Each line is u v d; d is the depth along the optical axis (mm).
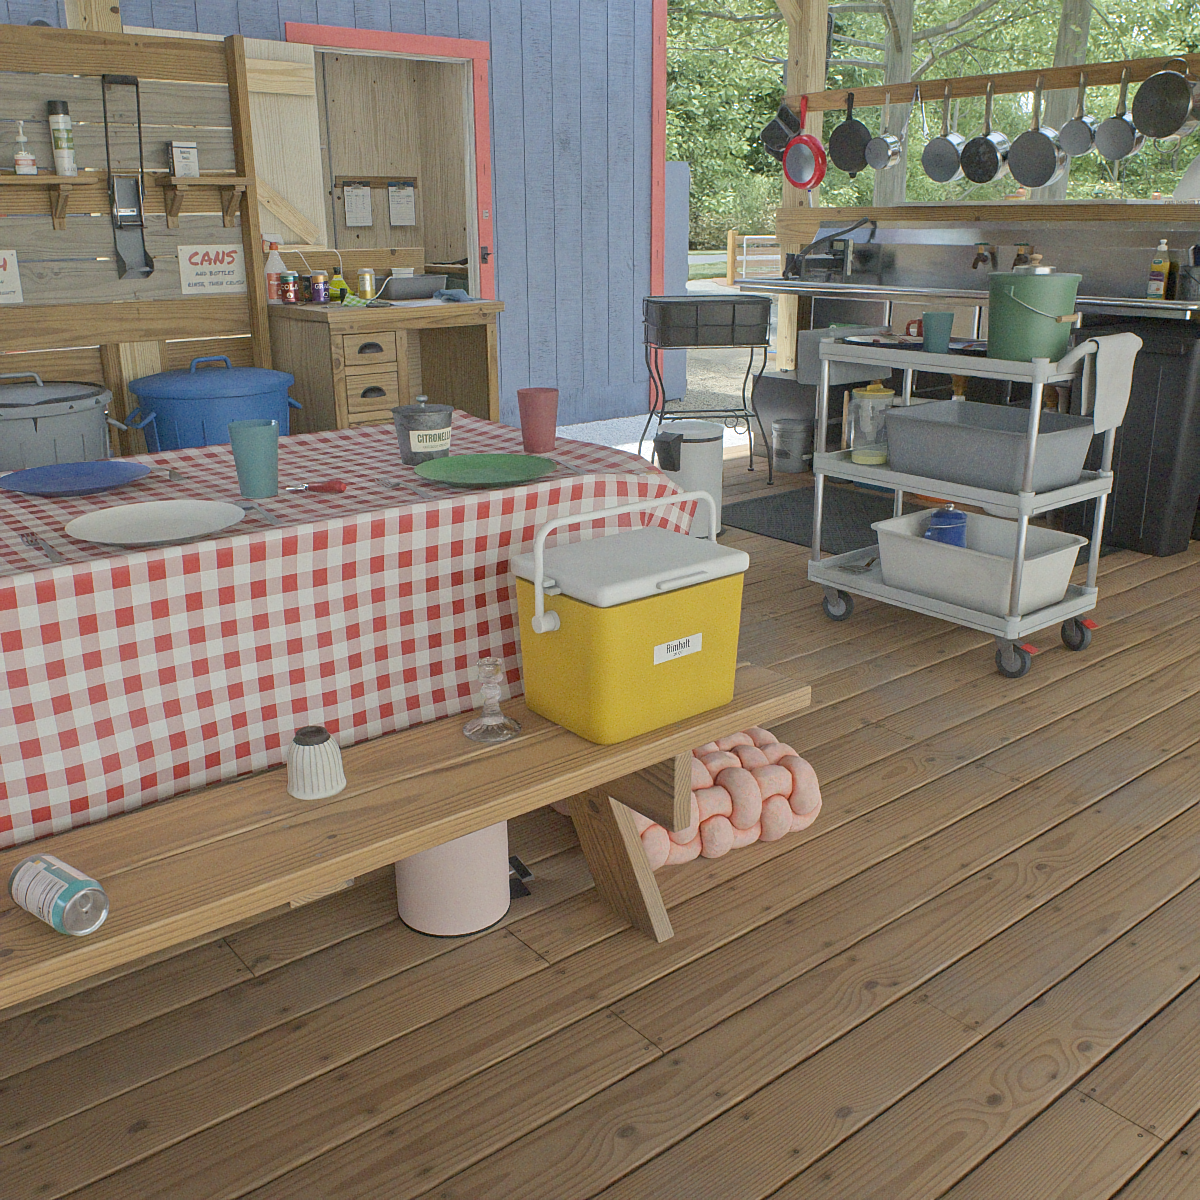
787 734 2850
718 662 1866
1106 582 4018
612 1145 1582
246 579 1712
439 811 1574
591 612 1693
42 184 3766
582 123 6713
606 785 1986
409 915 2063
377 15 5791
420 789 1636
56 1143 1585
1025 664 3139
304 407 4330
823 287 5279
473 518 1936
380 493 2015
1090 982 1910
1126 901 2137
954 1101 1655
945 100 5309
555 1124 1620
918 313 5006
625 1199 1493
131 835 1515
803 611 3743
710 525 1936
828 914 2109
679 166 7549
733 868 2261
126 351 4177
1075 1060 1732
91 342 4072
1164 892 2164
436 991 1904
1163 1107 1636
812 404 5808
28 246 3871
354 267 4626
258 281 4306
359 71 8556
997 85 5117
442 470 2155
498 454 2235
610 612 1687
